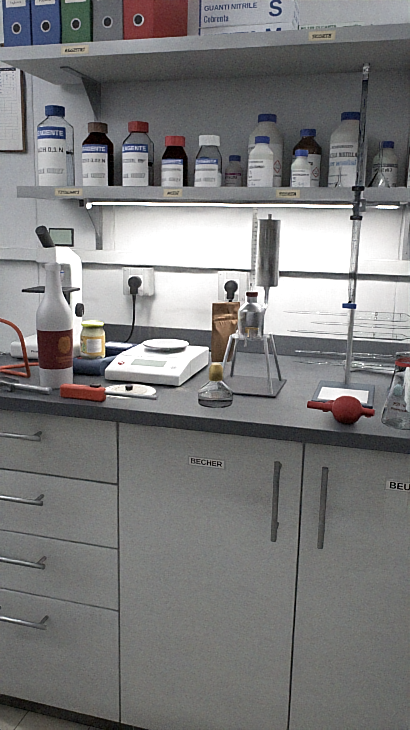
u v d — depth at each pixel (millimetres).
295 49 1499
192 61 1629
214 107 1829
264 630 1376
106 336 2046
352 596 1305
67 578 1491
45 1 1601
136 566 1433
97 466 1409
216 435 1317
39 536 1493
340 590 1310
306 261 1822
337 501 1274
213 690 1442
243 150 1830
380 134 1724
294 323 1889
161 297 1986
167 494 1375
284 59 1591
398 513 1245
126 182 1731
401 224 1758
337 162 1655
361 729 1360
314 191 1569
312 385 1548
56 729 1644
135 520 1410
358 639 1321
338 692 1357
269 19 1581
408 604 1276
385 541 1263
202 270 1933
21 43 1639
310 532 1303
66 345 1449
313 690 1373
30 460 1454
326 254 1825
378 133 1724
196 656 1436
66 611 1510
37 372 1621
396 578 1272
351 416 1226
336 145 1651
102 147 1736
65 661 1541
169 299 1980
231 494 1334
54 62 1670
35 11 1613
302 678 1374
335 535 1289
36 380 1539
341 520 1280
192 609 1415
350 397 1239
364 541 1275
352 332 1499
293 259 1831
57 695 1569
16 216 2067
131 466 1386
